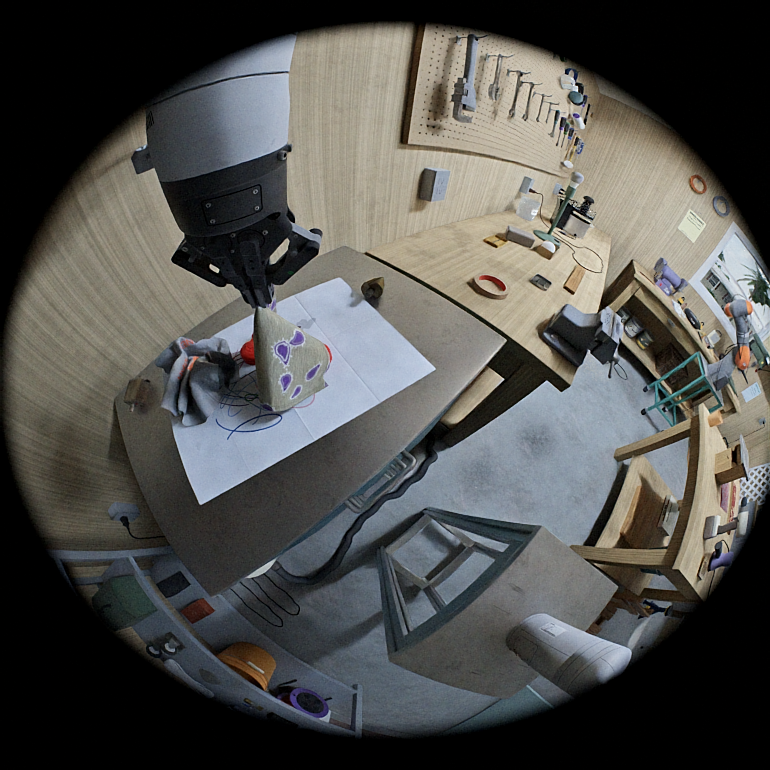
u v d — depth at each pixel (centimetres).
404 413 34.2
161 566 61.7
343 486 28.5
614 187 98.9
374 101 22.6
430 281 57.1
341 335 40.1
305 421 32.4
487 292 55.0
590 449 129.2
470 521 56.1
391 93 21.6
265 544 23.2
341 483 28.7
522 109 35.2
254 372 35.4
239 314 41.5
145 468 24.7
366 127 28.6
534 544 27.7
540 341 50.5
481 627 20.1
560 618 19.0
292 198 35.2
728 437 95.8
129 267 20.3
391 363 38.1
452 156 49.2
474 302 54.5
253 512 25.2
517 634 17.5
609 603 48.5
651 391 161.7
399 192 51.9
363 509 34.1
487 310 53.6
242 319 40.8
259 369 25.8
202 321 40.8
